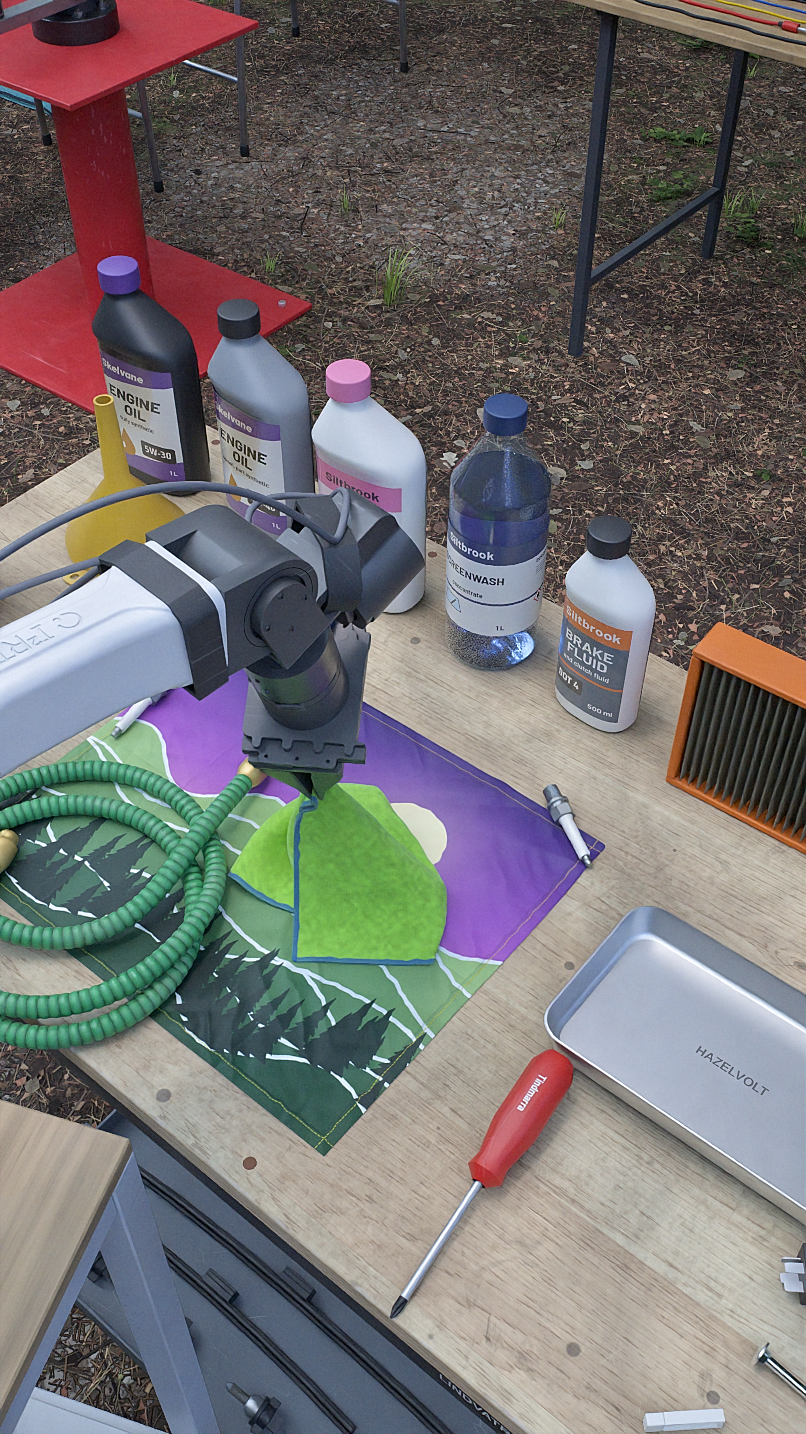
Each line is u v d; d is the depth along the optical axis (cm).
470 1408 85.0
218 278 329.5
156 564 69.9
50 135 381.3
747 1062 93.9
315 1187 88.8
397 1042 96.0
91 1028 95.0
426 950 100.5
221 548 71.8
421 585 126.4
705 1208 87.9
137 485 129.2
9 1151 90.1
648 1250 86.0
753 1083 92.8
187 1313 163.0
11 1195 88.1
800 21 243.6
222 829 109.2
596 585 106.9
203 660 70.4
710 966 98.9
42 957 100.9
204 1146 90.7
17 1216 87.1
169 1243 168.8
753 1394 80.2
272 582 71.6
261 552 71.6
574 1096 93.3
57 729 66.9
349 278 331.8
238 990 98.9
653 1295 84.1
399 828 106.9
